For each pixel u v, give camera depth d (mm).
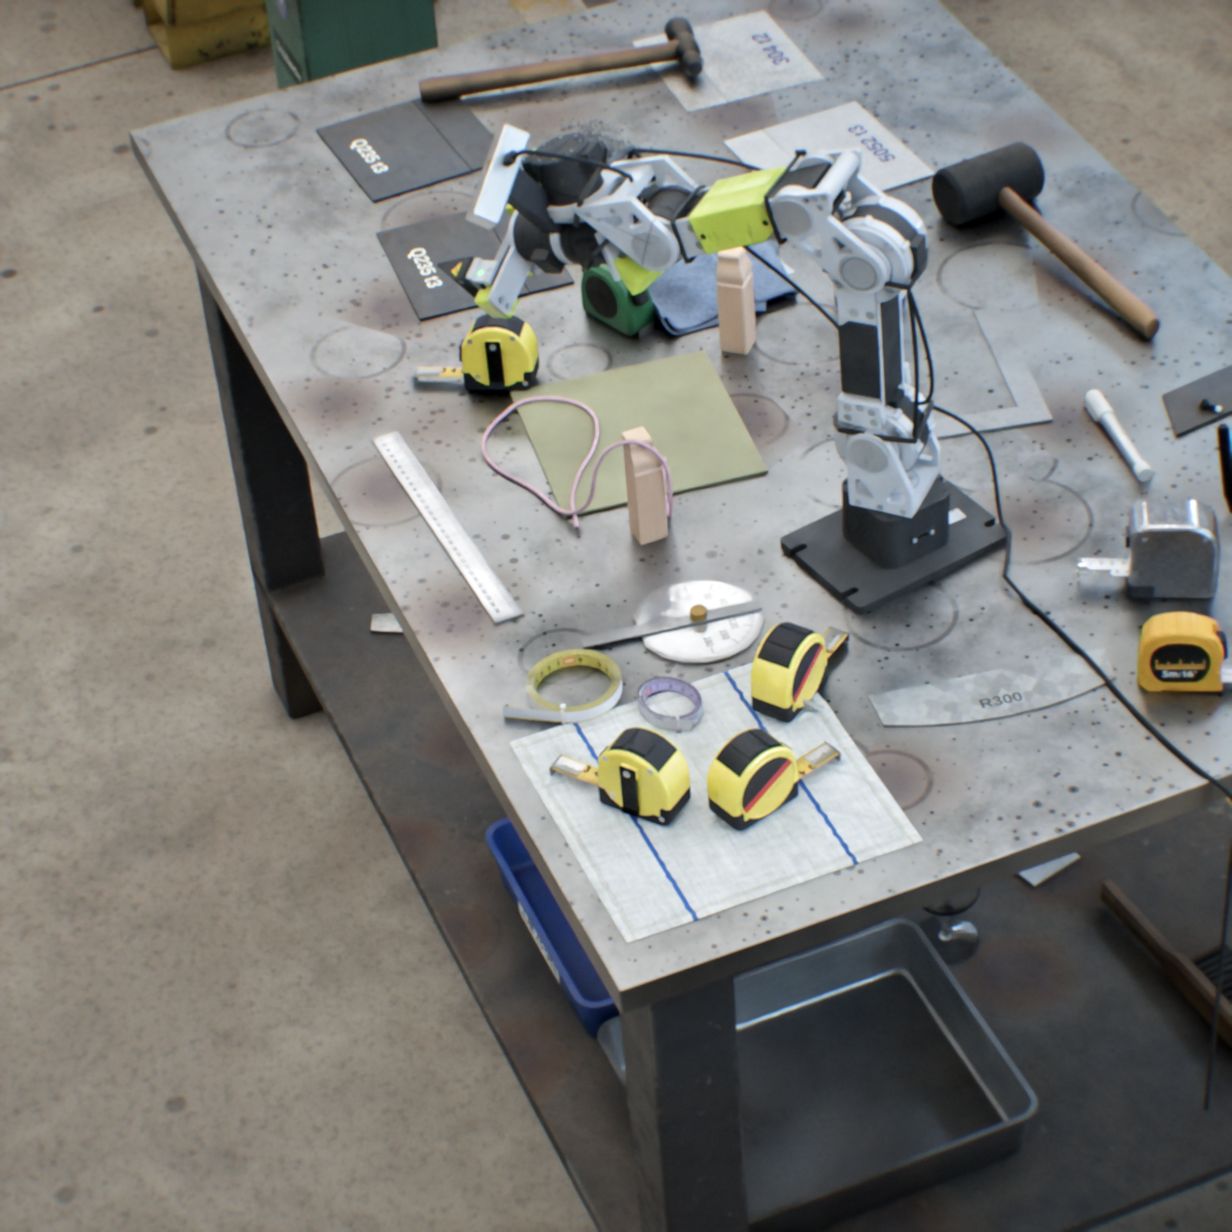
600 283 3123
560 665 2751
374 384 3106
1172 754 2615
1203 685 2665
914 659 2732
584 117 3479
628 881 2542
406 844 3492
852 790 2607
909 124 3423
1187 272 3167
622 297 3110
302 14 4271
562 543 2890
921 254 2632
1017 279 3176
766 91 3494
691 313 3151
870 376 2702
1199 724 2642
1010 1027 3219
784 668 2640
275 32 4452
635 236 2702
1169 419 2976
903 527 2788
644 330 3134
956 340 3099
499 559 2878
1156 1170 3057
